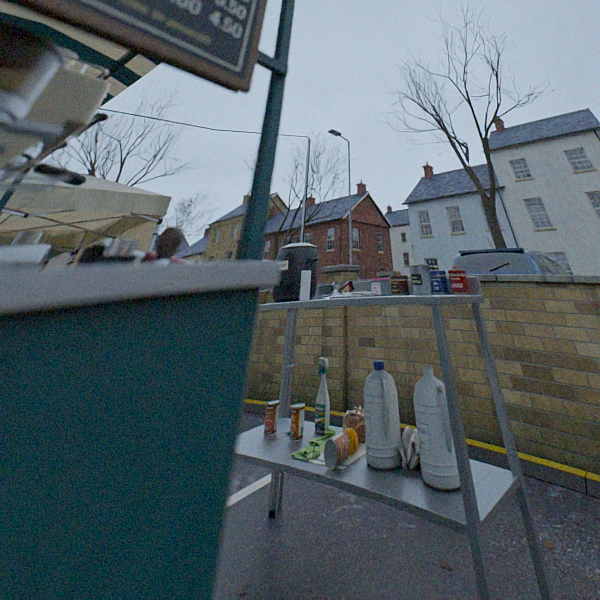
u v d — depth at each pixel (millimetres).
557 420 2560
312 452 1729
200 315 463
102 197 4701
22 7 448
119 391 386
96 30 470
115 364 389
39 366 352
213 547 411
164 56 523
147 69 2150
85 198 4571
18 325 350
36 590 323
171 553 385
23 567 321
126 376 393
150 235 5165
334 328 3790
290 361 2425
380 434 1589
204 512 412
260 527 1984
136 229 5533
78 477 352
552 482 2318
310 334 4010
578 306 2700
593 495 2213
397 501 1349
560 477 2330
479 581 1158
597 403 2482
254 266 522
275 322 4402
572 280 2757
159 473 393
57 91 857
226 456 441
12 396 337
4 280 339
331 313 3887
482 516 1257
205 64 572
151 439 395
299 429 1908
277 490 2115
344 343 3680
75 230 6651
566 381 2598
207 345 458
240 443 1941
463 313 3123
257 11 739
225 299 493
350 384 3505
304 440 1888
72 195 4489
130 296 400
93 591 343
